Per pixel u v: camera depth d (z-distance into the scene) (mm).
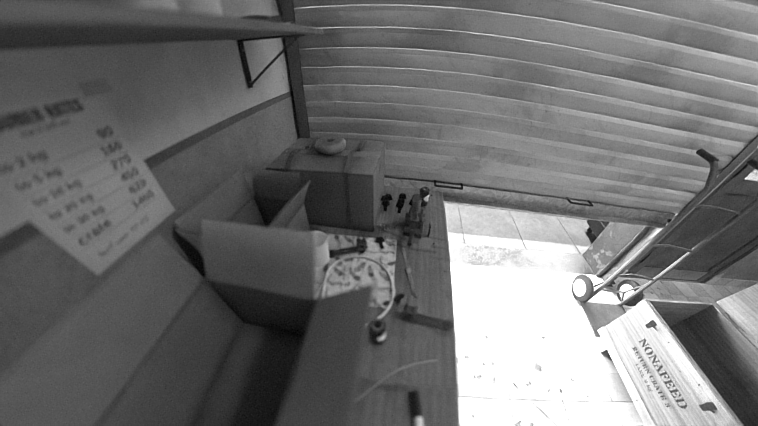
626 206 1075
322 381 246
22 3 110
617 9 594
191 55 464
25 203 236
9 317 224
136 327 266
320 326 319
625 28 620
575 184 1043
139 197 402
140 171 398
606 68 707
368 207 737
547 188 1087
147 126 399
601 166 964
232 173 688
